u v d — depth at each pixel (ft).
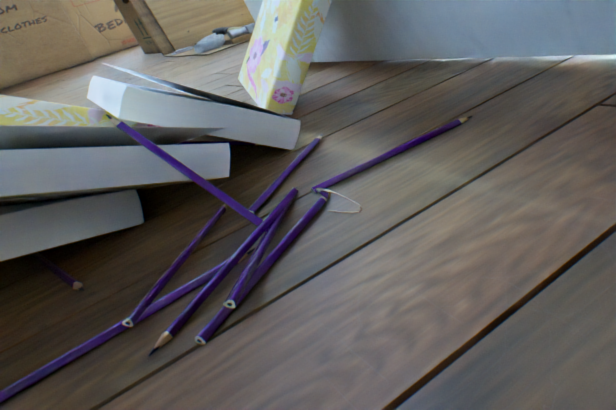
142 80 4.032
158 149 1.039
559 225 0.752
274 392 0.599
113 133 1.122
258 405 0.587
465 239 0.785
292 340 0.676
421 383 0.559
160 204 1.295
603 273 0.636
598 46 1.372
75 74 6.912
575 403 0.484
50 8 8.770
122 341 0.780
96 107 3.298
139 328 0.800
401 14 1.879
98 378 0.713
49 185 0.952
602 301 0.593
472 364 0.560
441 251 0.773
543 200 0.828
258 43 1.968
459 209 0.873
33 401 0.704
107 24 9.780
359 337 0.647
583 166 0.895
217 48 4.654
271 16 1.899
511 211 0.823
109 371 0.721
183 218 1.169
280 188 1.179
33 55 8.630
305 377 0.608
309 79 2.264
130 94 1.240
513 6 1.507
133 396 0.659
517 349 0.562
